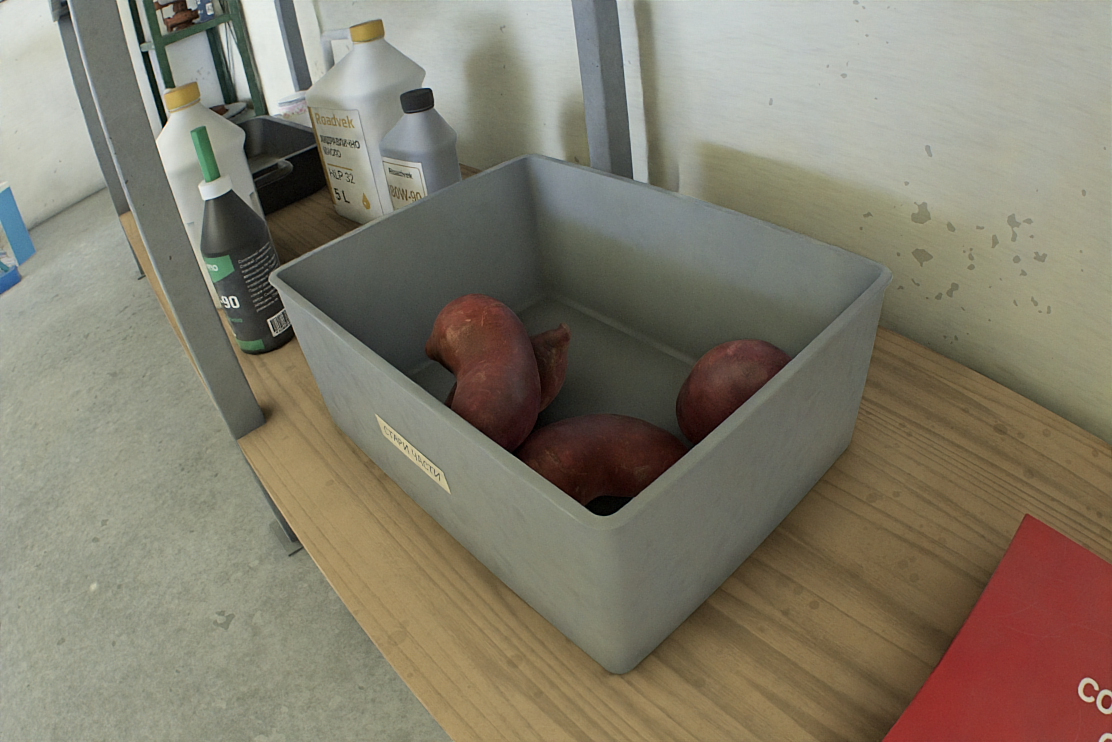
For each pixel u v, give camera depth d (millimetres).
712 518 389
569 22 896
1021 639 316
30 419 1060
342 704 594
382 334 663
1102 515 427
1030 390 607
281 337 781
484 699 417
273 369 752
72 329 1329
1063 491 458
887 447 539
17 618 684
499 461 350
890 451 535
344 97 865
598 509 531
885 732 349
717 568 436
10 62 1813
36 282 1646
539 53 982
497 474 373
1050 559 353
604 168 850
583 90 802
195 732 567
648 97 864
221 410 635
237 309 740
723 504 391
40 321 1410
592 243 690
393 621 474
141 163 484
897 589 431
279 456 632
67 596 716
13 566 761
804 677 394
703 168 856
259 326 758
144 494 860
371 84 853
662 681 411
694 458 332
